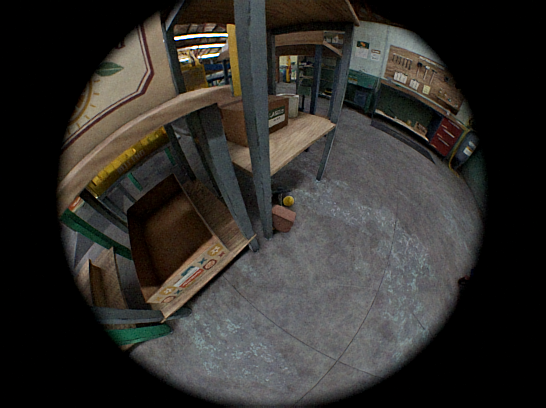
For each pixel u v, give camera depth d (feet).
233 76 2.524
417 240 1.752
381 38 3.276
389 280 1.422
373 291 1.377
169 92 0.424
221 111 1.129
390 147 4.283
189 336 1.001
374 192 2.648
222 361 0.823
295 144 1.317
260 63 0.431
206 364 0.745
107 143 0.173
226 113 1.108
